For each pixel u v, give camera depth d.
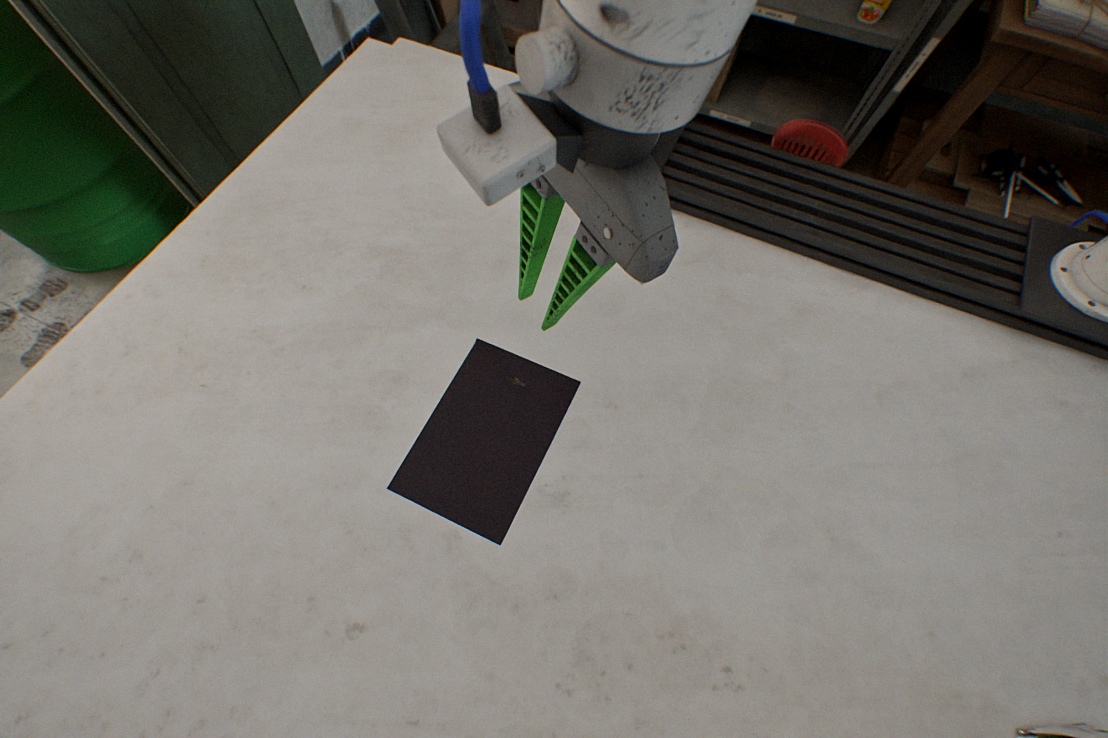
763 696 0.490
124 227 1.712
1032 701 0.487
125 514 0.566
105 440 0.603
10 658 0.509
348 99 0.852
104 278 1.787
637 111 0.183
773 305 0.676
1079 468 0.581
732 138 0.751
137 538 0.556
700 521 0.559
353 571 0.540
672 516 0.562
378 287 0.691
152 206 1.756
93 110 1.517
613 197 0.231
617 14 0.157
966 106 1.312
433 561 0.544
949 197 1.633
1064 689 0.491
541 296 0.683
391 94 0.856
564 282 0.323
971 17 1.649
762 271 0.699
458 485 0.576
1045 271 0.640
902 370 0.635
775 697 0.489
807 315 0.669
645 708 0.486
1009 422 0.605
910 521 0.557
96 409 0.619
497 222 0.737
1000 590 0.528
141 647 0.512
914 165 1.490
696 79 0.176
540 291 0.687
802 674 0.497
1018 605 0.522
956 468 0.582
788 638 0.510
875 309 0.672
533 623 0.518
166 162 1.319
